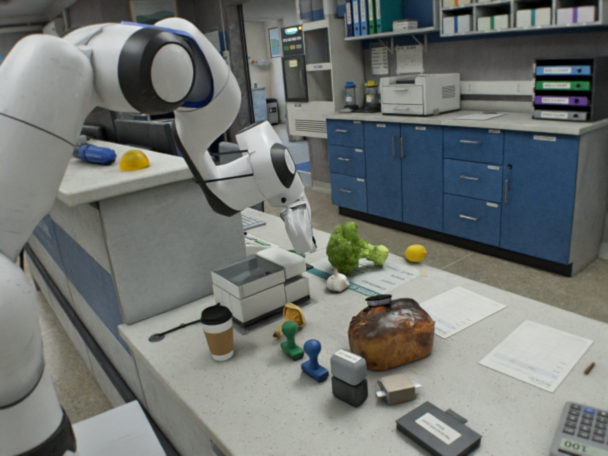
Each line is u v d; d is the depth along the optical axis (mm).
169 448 1153
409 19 3510
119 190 1081
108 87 563
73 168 1305
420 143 3353
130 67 535
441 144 3215
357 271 1378
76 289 1716
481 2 2932
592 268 2894
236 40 5915
